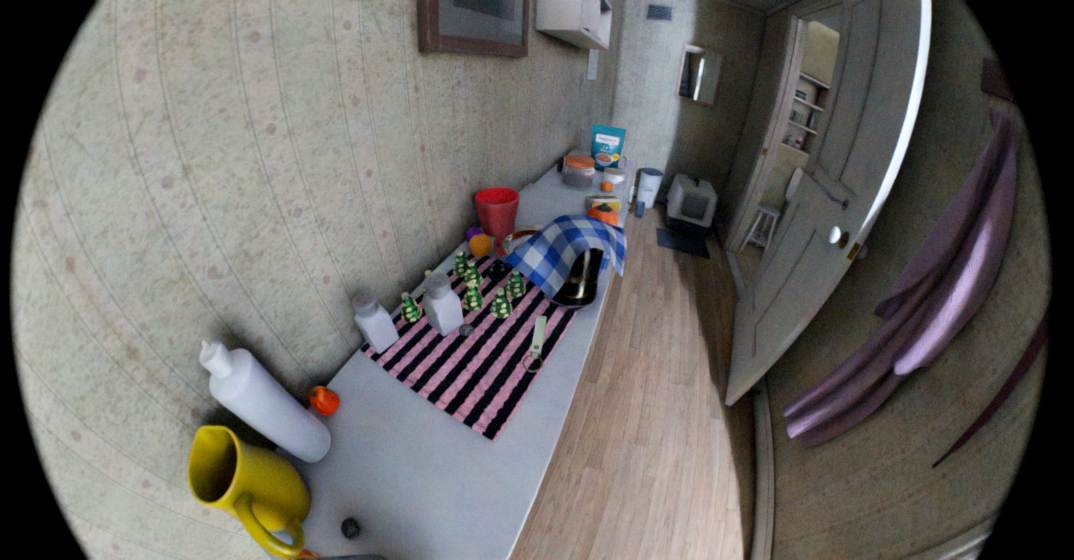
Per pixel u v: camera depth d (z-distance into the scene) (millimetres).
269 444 284
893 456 294
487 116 630
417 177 485
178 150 123
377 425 340
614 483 939
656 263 2026
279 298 289
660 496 885
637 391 1252
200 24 79
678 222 2357
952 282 192
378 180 401
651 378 1305
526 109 813
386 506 261
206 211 173
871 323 543
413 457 314
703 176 2518
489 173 732
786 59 1146
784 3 947
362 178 370
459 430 349
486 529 256
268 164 228
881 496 269
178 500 122
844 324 683
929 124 237
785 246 1119
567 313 512
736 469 925
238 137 181
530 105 829
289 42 181
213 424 199
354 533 226
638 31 1900
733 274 1973
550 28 652
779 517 625
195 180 152
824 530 398
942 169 229
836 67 623
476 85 543
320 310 360
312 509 235
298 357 332
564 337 476
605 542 768
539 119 934
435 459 316
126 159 72
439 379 401
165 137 104
